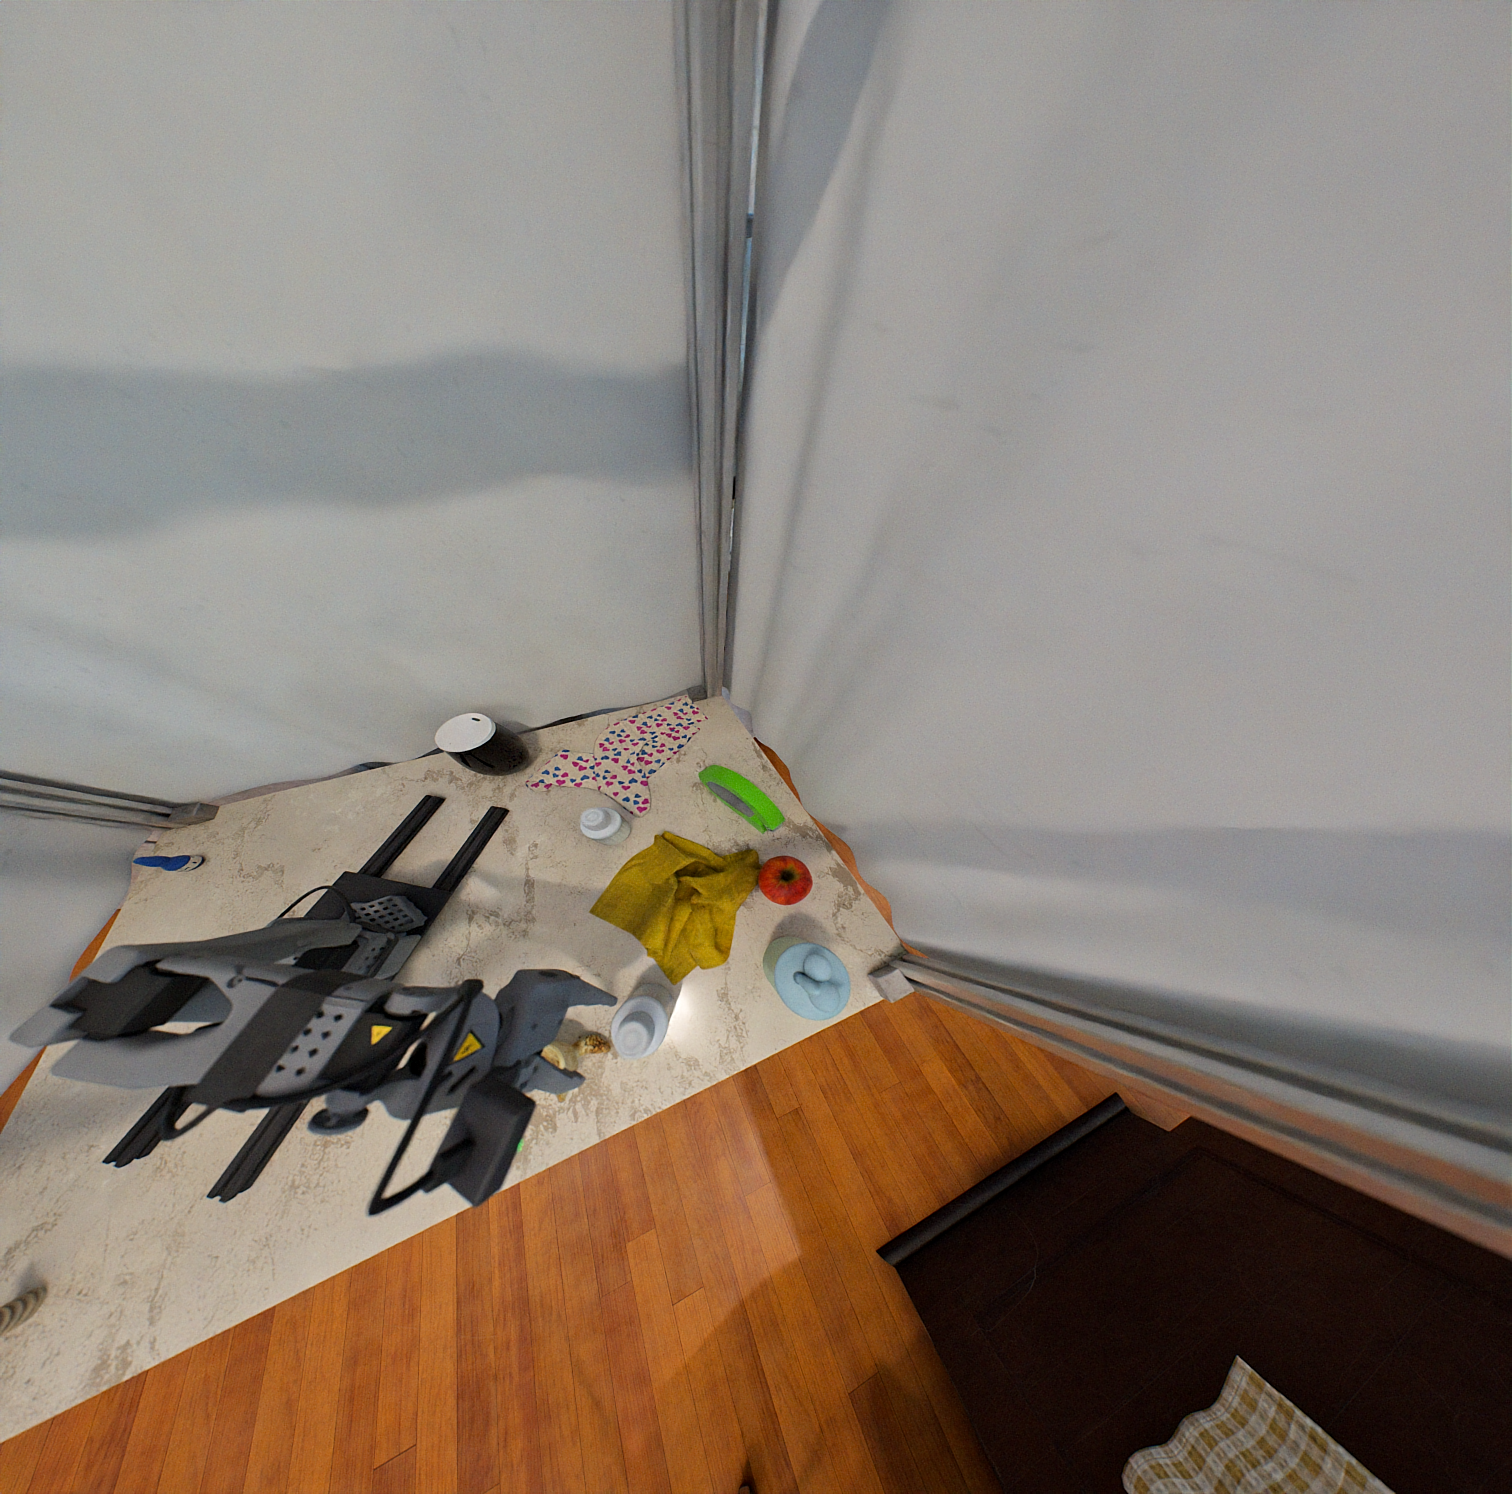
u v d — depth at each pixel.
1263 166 0.087
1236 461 0.107
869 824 0.411
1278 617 0.113
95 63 0.145
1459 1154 0.099
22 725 0.362
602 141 0.195
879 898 1.065
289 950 0.270
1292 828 0.129
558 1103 0.336
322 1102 0.335
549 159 0.194
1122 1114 0.765
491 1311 0.620
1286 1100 0.127
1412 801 0.105
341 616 0.361
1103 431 0.128
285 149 0.169
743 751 0.608
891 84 0.140
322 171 0.175
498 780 0.566
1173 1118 0.776
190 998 0.209
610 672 0.572
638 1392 0.575
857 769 0.363
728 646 0.593
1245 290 0.095
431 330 0.226
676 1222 0.683
